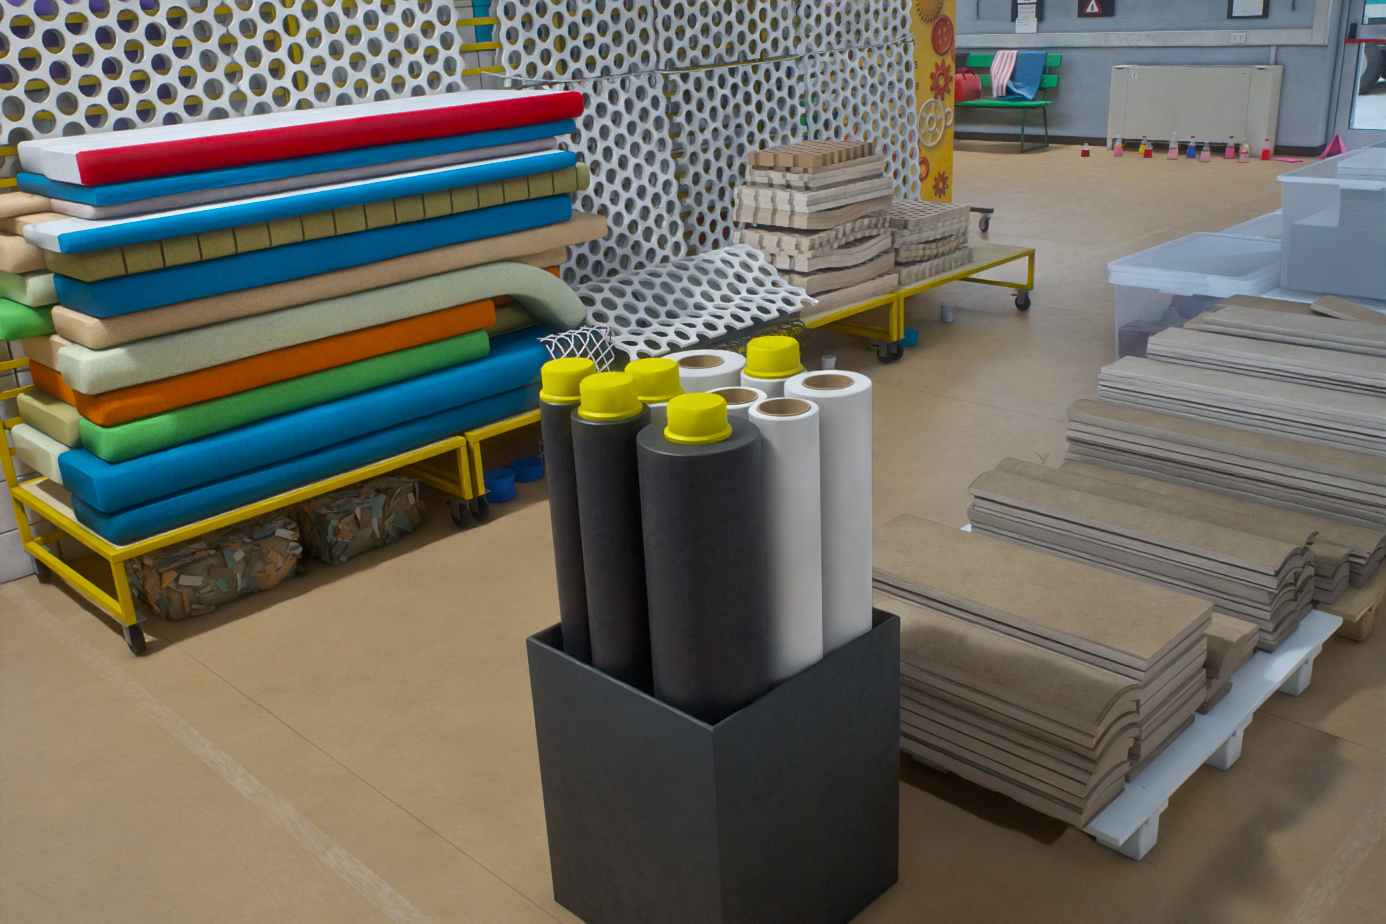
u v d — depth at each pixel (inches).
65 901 96.09
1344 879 90.86
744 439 71.85
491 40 183.51
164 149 127.38
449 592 142.75
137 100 147.12
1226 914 88.17
